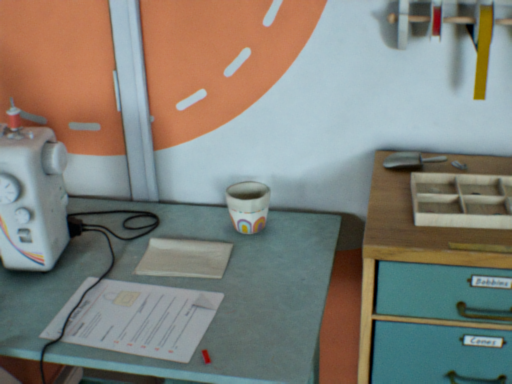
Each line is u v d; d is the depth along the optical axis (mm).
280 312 1317
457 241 1211
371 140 1602
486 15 1322
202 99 1645
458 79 1498
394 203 1350
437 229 1252
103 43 1639
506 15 1416
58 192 1484
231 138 1674
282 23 1526
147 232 1608
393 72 1522
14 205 1385
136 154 1732
